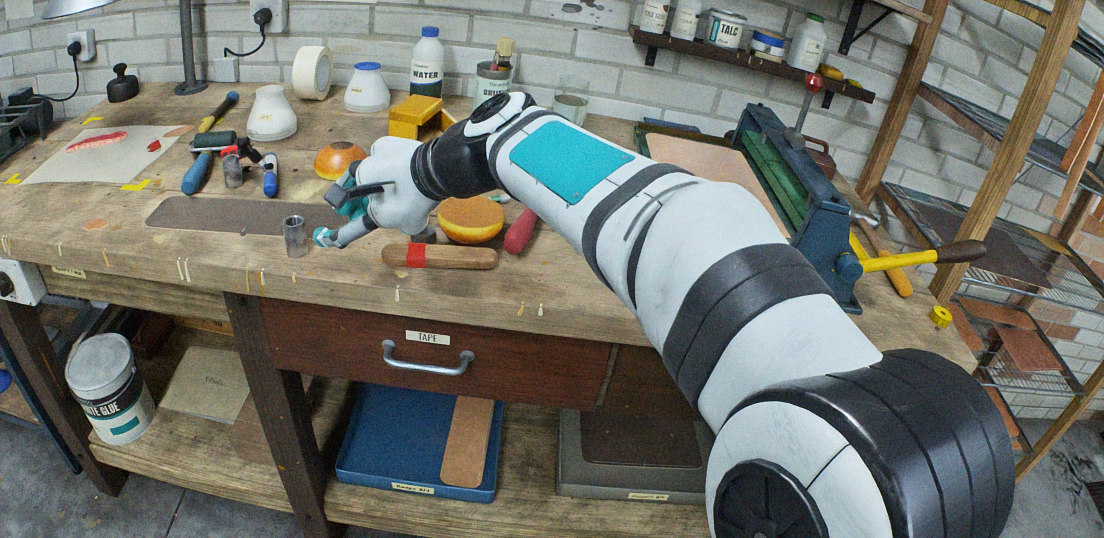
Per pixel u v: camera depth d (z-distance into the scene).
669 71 1.199
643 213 0.263
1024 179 1.318
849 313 0.798
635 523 1.189
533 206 0.387
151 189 0.760
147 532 1.112
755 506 0.180
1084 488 1.724
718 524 0.198
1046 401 1.959
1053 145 1.127
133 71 1.117
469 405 1.351
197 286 0.667
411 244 0.717
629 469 1.286
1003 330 1.404
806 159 0.803
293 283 0.667
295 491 1.040
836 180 1.225
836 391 0.169
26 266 0.661
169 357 1.279
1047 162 0.866
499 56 1.064
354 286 0.671
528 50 1.172
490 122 0.456
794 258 0.228
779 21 1.114
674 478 1.284
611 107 1.255
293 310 0.734
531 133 0.410
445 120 0.782
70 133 0.880
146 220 0.690
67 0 0.589
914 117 1.232
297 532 1.240
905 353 0.200
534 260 0.765
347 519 1.127
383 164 0.525
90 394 0.937
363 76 1.042
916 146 1.284
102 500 1.128
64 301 1.325
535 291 0.714
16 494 1.028
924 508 0.140
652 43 1.062
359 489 1.132
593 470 1.269
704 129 1.285
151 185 0.766
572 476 1.247
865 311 0.814
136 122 0.941
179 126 0.940
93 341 1.029
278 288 0.671
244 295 0.728
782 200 0.815
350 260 0.701
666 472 1.295
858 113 1.238
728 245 0.230
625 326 0.711
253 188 0.799
